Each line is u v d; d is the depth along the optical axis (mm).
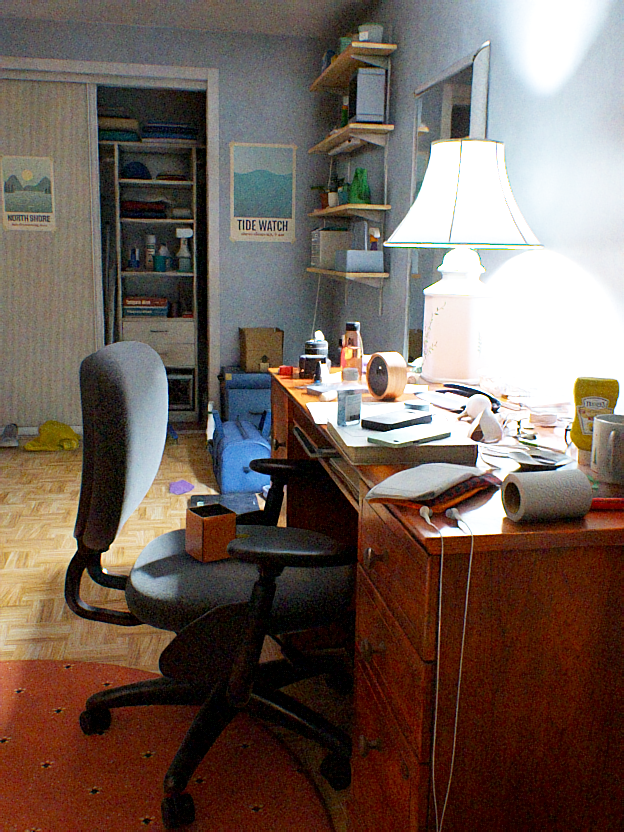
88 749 1794
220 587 1615
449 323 2177
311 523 2203
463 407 1846
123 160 5270
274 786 1680
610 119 1893
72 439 4462
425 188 2148
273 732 1869
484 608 1049
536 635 1071
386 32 3703
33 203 4555
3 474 3973
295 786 1682
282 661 1923
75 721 1899
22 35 4353
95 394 1505
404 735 1147
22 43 4361
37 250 4607
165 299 5087
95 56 4438
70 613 2474
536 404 1872
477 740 1085
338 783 1669
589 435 1352
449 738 1076
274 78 4631
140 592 1611
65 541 3081
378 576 1255
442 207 2078
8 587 2655
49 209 4576
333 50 4662
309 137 4729
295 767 1744
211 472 4077
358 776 1414
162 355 5139
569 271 2095
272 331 4817
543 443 1521
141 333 5089
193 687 1816
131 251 5071
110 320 5075
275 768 1739
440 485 1110
